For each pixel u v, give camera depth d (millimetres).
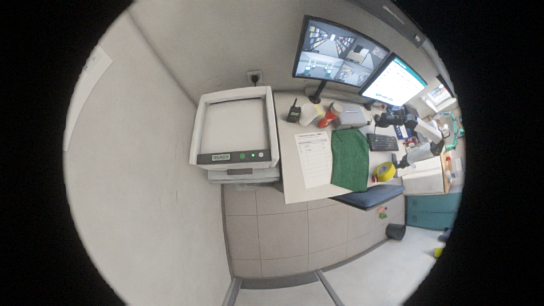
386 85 359
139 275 124
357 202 417
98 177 112
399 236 765
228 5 182
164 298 147
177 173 529
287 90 683
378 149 550
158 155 397
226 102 491
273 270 980
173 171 497
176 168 524
